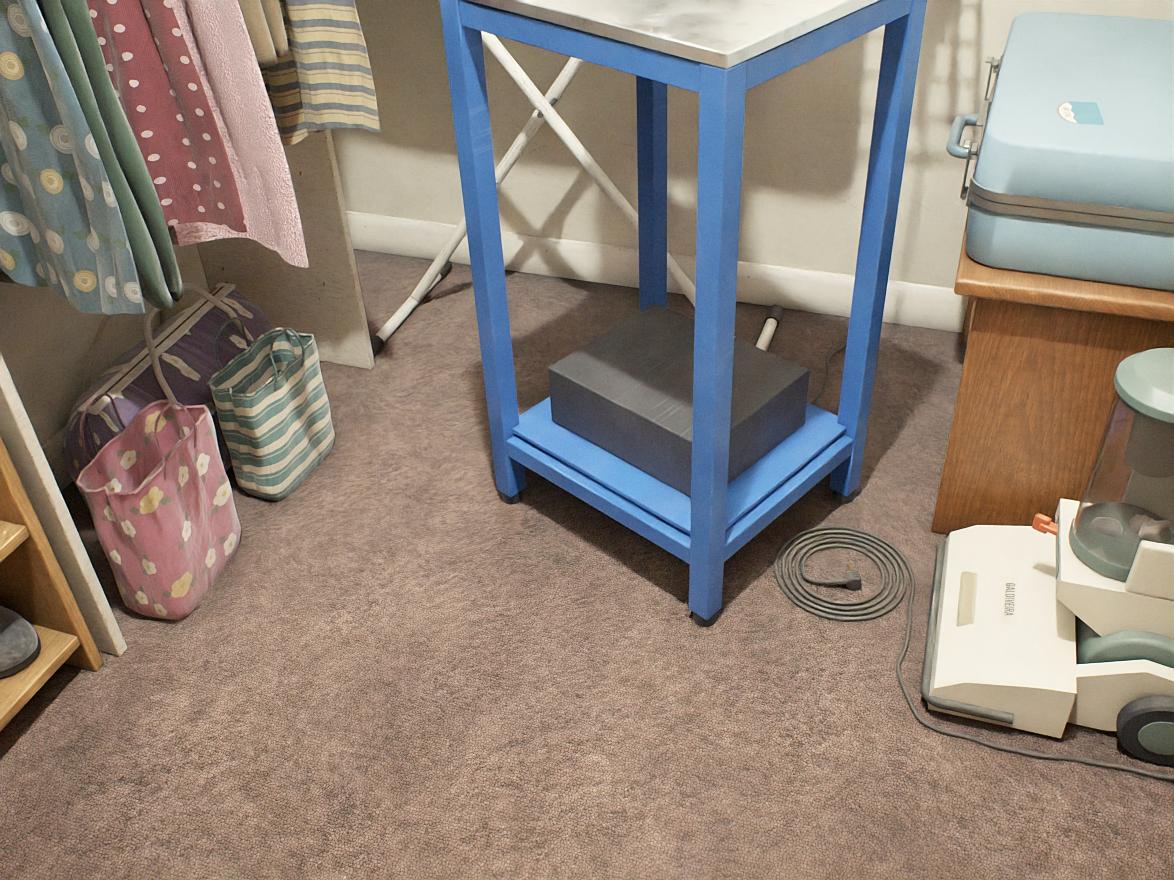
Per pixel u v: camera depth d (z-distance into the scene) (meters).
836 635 1.544
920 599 1.591
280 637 1.583
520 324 2.228
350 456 1.909
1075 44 1.590
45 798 1.385
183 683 1.523
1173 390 1.181
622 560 1.679
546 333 2.197
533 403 2.011
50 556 1.421
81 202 1.161
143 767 1.416
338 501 1.816
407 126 2.294
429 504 1.801
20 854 1.324
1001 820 1.307
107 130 1.168
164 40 1.206
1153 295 1.367
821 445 1.640
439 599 1.630
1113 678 1.333
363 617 1.608
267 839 1.326
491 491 1.820
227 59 1.326
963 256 1.464
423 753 1.415
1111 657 1.348
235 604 1.639
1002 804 1.324
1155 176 1.294
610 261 2.309
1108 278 1.386
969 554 1.561
